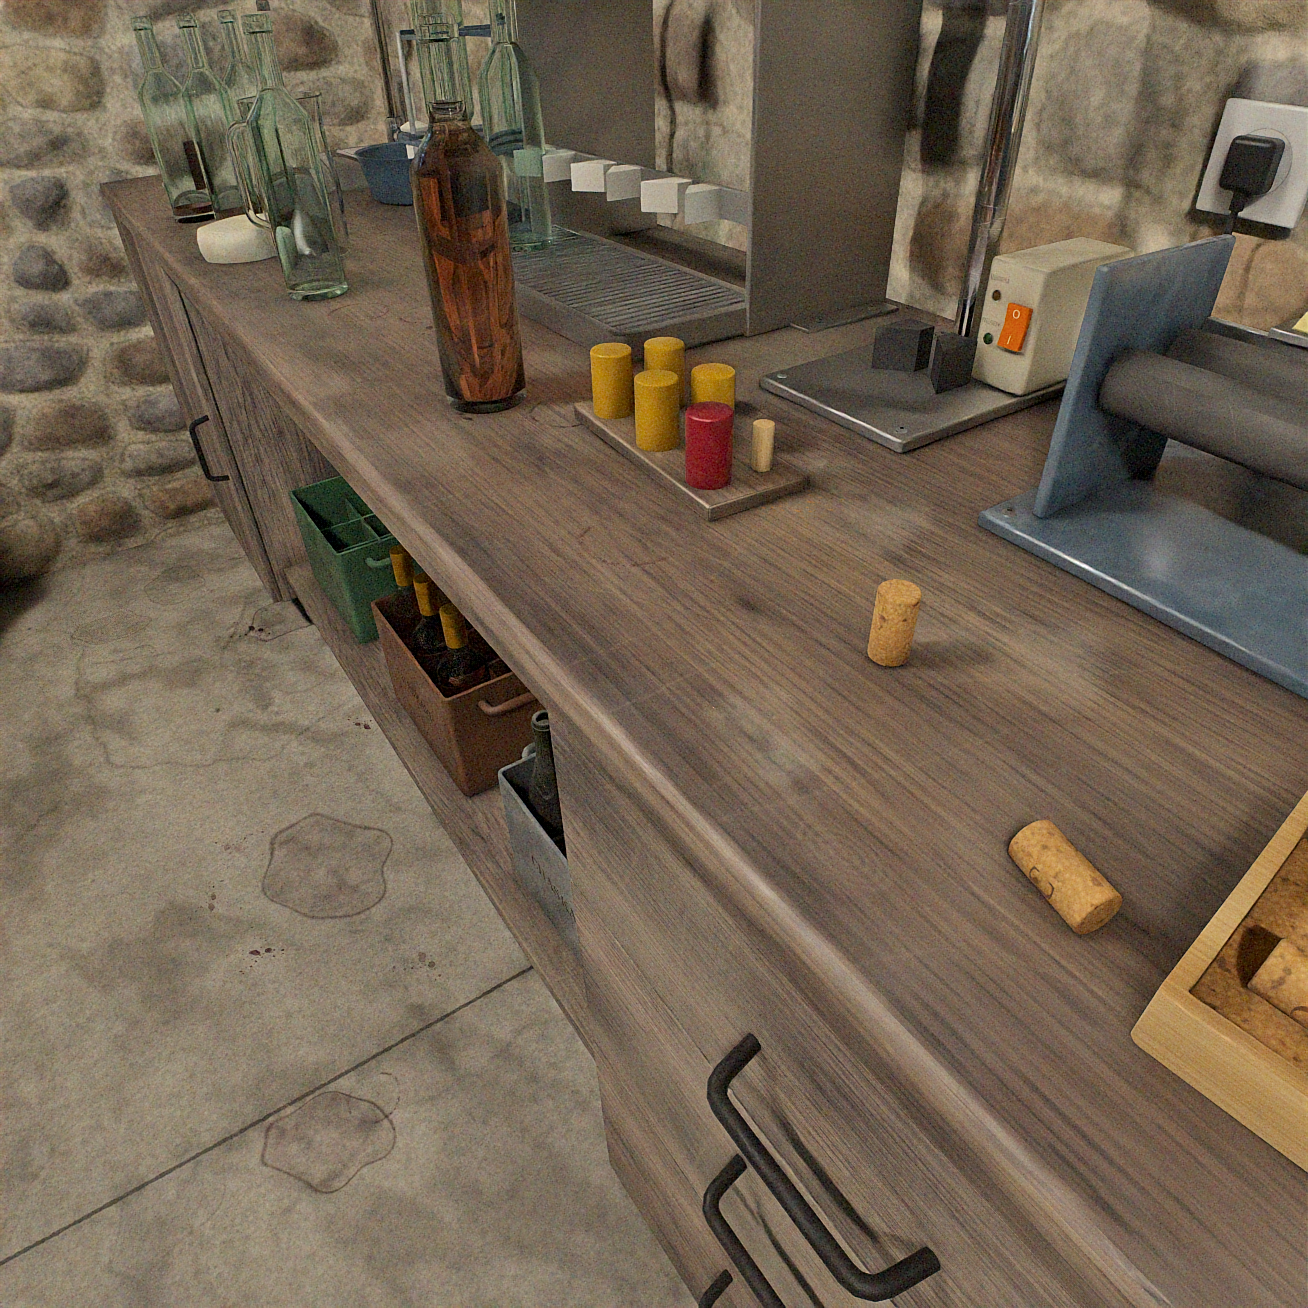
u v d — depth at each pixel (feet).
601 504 2.149
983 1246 1.122
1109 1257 0.887
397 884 4.711
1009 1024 1.088
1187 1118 0.988
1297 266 2.263
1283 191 2.172
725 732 1.513
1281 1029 1.028
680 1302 3.188
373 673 5.184
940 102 2.925
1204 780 1.401
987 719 1.526
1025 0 2.120
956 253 3.122
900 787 1.406
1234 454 1.633
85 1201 3.463
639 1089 2.400
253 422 5.493
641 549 1.983
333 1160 3.601
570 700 1.617
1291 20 2.060
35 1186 3.505
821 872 1.279
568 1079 3.866
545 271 3.441
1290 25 2.070
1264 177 2.138
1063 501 1.991
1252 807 1.354
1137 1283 0.866
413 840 4.948
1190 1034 0.983
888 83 2.851
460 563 1.954
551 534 2.042
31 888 4.707
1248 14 2.120
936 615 1.767
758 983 1.423
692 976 1.679
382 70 5.751
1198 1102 1.002
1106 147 2.537
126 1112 3.754
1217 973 1.090
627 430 2.373
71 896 4.664
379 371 2.893
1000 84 2.257
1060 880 1.178
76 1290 3.210
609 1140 3.083
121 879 4.753
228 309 3.496
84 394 6.739
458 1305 3.188
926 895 1.243
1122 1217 0.910
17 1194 3.479
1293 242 2.264
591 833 1.878
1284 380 1.716
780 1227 1.814
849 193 2.998
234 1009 4.144
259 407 5.468
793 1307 1.961
